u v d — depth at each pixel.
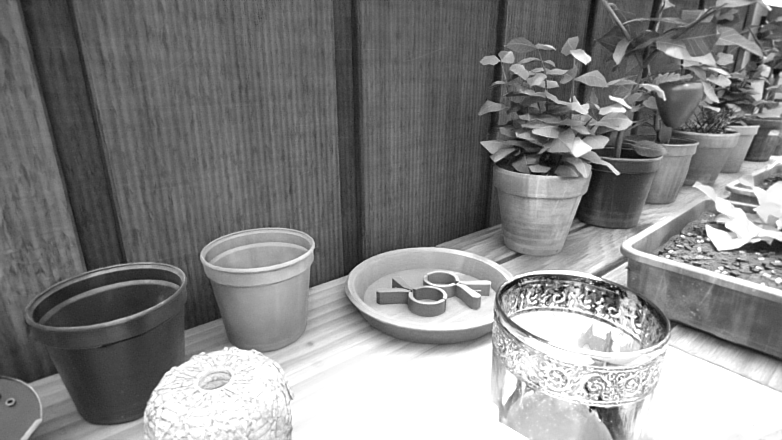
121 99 0.308
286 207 0.412
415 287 0.403
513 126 0.468
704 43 0.453
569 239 0.532
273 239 0.360
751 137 0.850
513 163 0.471
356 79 0.432
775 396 0.276
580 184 0.445
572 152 0.410
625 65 0.769
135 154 0.321
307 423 0.255
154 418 0.186
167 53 0.318
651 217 0.612
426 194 0.528
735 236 0.399
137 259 0.340
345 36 0.418
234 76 0.352
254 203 0.390
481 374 0.296
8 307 0.297
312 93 0.399
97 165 0.317
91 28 0.287
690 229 0.461
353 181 0.466
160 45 0.314
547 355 0.178
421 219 0.533
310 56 0.389
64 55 0.290
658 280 0.351
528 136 0.440
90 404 0.245
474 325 0.313
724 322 0.325
